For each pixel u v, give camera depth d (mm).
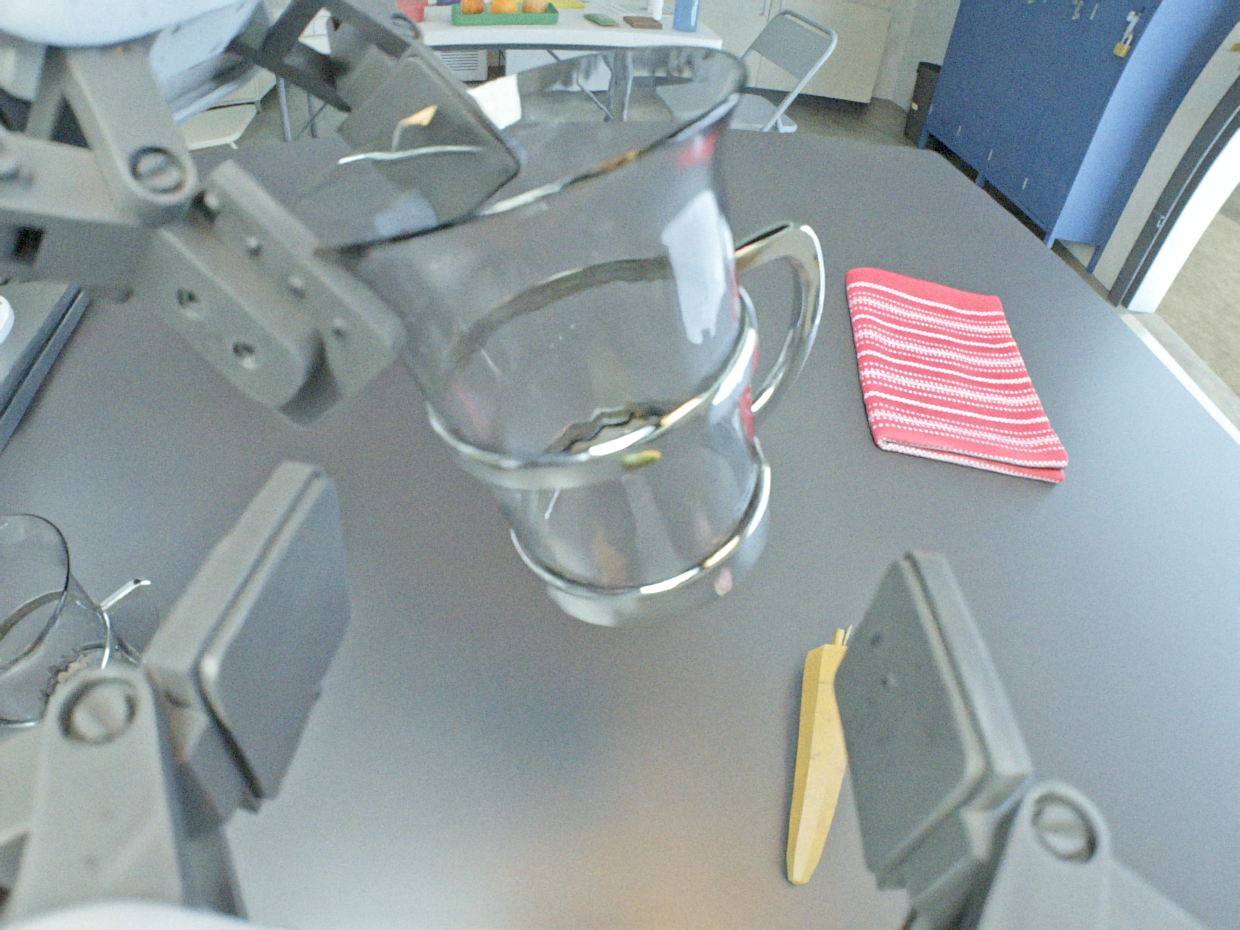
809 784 284
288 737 82
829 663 319
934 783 70
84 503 370
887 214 761
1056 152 2366
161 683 60
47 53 70
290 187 688
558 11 1827
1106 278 2581
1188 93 2022
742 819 290
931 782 71
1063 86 2245
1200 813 288
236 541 75
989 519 434
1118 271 2502
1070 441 502
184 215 84
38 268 74
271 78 3155
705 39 1690
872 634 97
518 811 285
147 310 517
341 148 770
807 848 267
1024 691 342
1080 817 60
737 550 156
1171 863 270
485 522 398
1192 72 1962
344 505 395
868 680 95
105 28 71
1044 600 388
